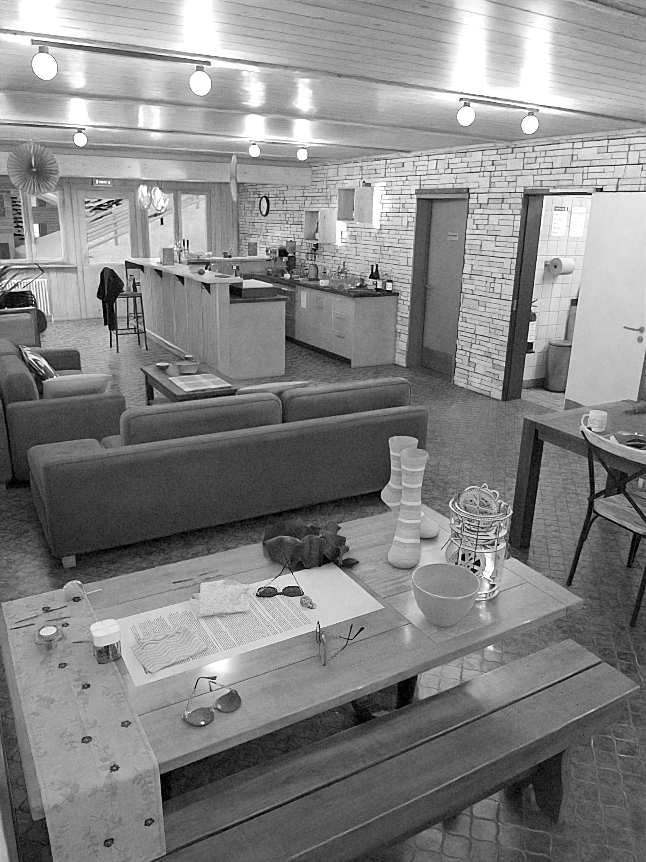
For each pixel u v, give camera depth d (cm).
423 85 373.2
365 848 154.6
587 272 557.7
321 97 421.3
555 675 202.8
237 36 278.4
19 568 341.2
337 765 167.5
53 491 326.3
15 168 630.9
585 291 562.1
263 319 731.9
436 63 318.5
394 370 803.9
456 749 173.4
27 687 149.1
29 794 121.5
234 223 1204.8
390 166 792.1
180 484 359.6
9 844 137.3
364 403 424.8
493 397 691.8
